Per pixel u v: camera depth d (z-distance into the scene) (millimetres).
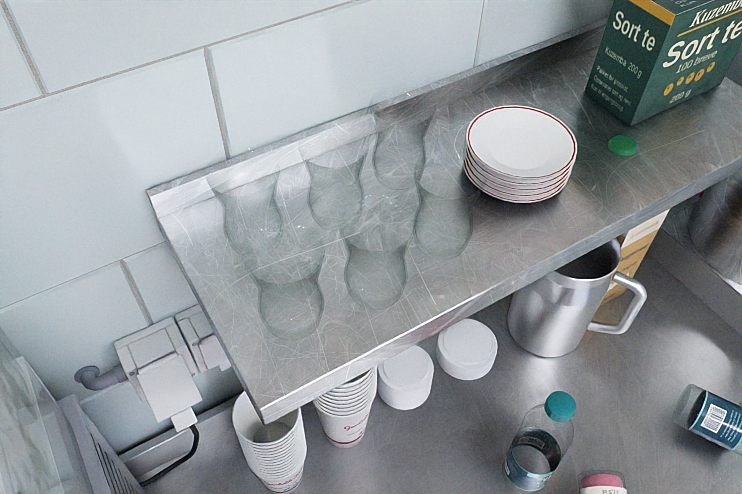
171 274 691
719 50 691
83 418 609
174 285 706
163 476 903
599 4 767
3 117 478
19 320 621
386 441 938
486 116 639
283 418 824
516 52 738
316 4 556
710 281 1069
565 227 606
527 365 1020
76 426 602
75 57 476
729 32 675
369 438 941
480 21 684
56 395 726
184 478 901
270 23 545
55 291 620
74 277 621
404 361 954
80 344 690
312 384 503
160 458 897
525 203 626
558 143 621
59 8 447
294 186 638
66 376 713
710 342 1049
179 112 557
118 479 668
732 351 1039
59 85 484
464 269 573
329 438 919
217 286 559
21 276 587
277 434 822
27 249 570
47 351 670
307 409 969
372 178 646
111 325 695
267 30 551
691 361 1026
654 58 637
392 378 936
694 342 1049
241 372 506
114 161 556
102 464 615
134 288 681
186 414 693
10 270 576
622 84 685
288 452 763
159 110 545
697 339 1053
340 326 534
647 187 641
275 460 765
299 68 594
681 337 1055
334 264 576
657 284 1124
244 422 785
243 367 509
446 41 672
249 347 521
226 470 909
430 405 975
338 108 655
